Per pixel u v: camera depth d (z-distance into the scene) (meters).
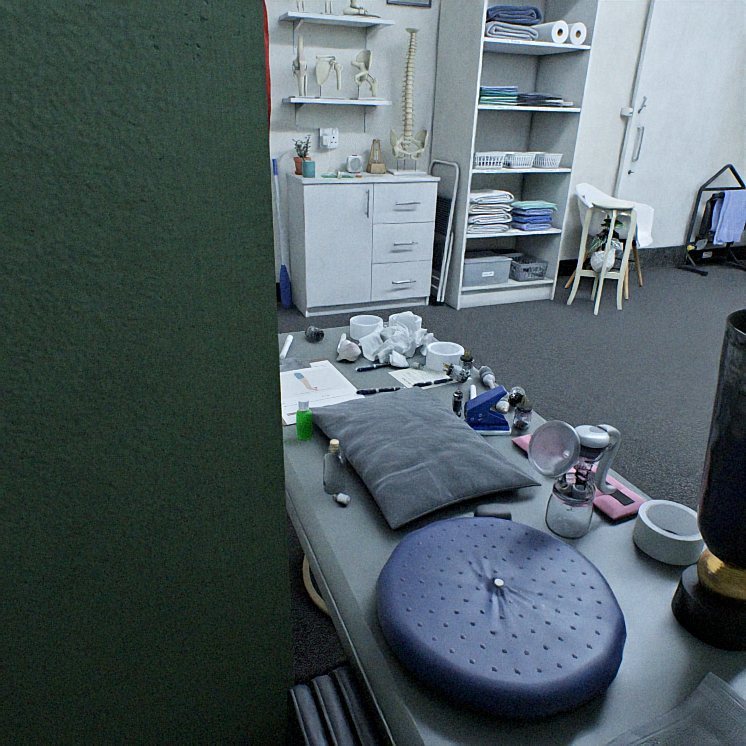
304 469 1.100
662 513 0.955
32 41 0.429
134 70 0.459
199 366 0.576
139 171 0.489
